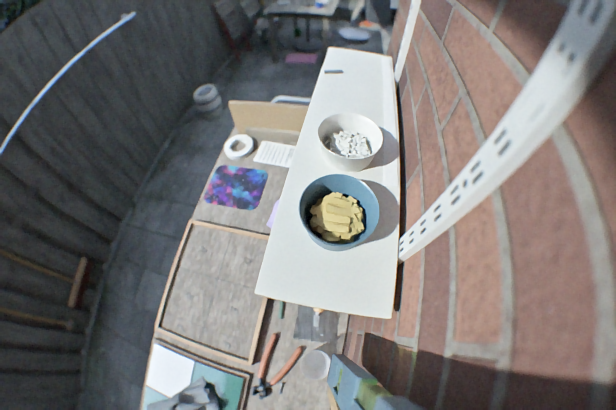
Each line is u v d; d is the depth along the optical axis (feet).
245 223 2.454
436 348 0.514
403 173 1.199
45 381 2.229
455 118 0.628
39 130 2.365
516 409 0.188
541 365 0.185
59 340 3.031
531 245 0.282
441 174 0.716
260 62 8.807
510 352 0.262
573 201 0.197
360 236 0.949
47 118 2.475
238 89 7.909
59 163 3.074
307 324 2.012
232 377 1.733
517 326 0.268
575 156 0.191
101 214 4.648
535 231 0.277
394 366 0.750
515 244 0.326
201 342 1.887
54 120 2.665
